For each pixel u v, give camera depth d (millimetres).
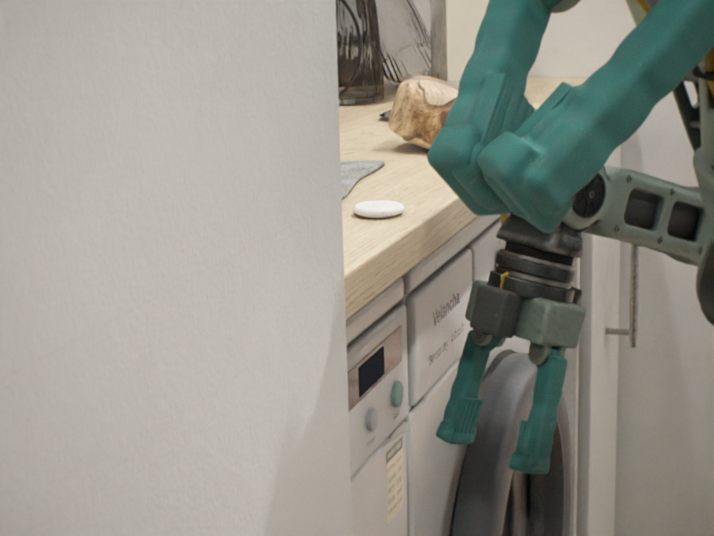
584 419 1854
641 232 1152
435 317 1280
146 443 355
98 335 330
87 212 322
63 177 311
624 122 435
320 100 457
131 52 337
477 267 1413
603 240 1870
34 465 306
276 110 423
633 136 1987
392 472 1195
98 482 333
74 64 313
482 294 1100
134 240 344
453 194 1167
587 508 1882
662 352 2046
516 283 1092
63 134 310
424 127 1357
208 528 393
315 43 450
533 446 1087
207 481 390
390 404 1168
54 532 315
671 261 2010
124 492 345
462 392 1151
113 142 331
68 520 321
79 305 321
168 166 359
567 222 1089
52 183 307
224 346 397
